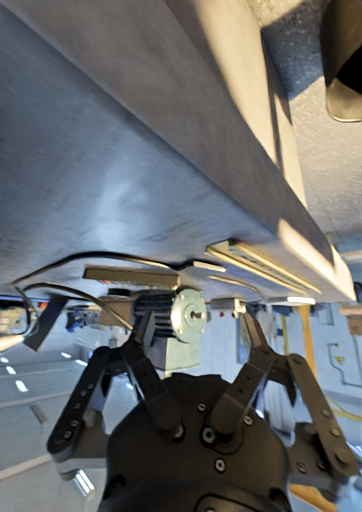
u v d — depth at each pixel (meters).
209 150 0.119
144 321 0.166
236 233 0.176
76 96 0.072
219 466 0.083
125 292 0.571
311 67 0.752
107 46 0.076
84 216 0.160
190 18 0.295
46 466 3.937
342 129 0.981
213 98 0.136
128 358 0.132
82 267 0.334
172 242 0.205
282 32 0.666
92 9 0.074
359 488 3.773
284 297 0.554
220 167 0.125
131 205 0.141
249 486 0.078
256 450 0.088
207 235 0.184
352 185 1.362
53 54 0.062
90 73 0.069
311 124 0.965
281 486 0.079
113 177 0.113
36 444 4.575
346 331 4.473
